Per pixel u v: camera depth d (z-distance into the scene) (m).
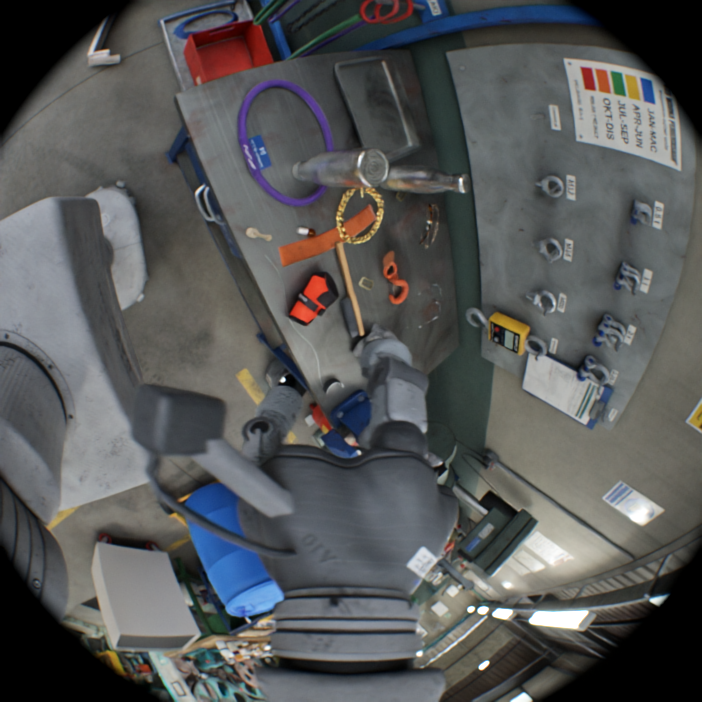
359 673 0.057
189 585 1.773
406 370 0.153
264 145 0.549
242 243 0.630
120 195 0.818
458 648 5.898
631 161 0.364
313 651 0.063
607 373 0.686
